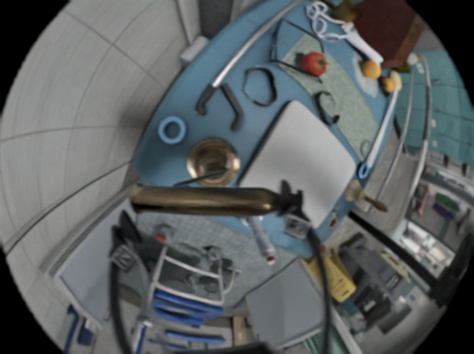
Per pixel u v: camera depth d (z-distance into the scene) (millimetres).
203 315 573
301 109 269
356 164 367
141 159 272
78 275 227
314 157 308
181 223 942
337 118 291
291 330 709
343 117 306
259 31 203
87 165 273
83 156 240
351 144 336
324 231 431
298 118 274
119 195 581
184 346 479
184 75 234
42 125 69
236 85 256
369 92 294
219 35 210
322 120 297
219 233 1013
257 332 873
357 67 262
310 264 1234
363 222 456
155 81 389
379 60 195
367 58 247
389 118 337
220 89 255
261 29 201
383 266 809
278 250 1174
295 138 287
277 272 75
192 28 302
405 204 249
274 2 175
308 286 946
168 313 599
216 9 214
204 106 262
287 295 1022
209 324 1349
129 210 732
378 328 842
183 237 981
